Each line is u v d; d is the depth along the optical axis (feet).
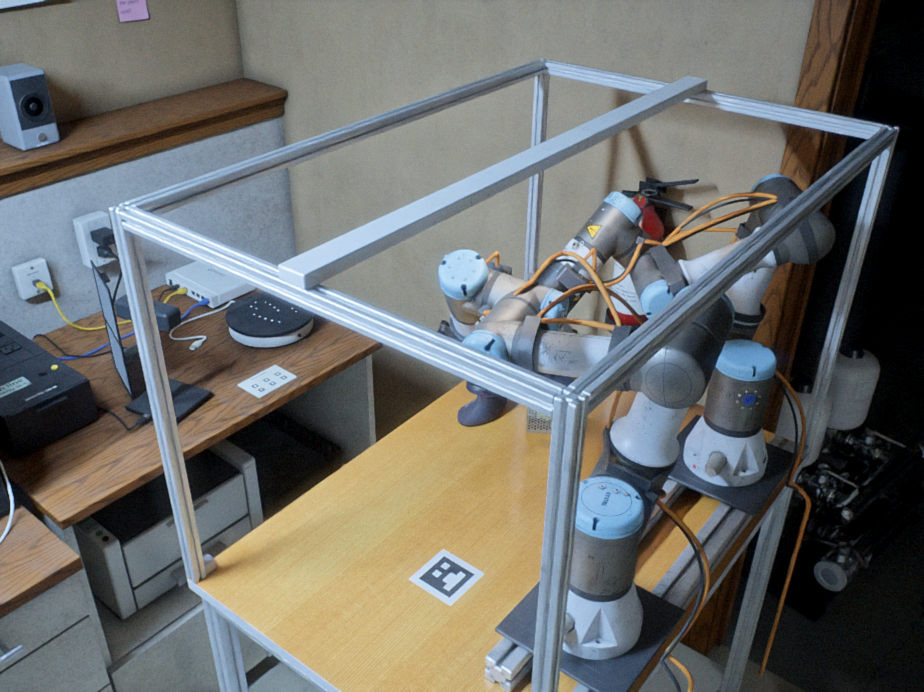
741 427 4.432
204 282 7.105
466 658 3.813
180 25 7.345
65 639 4.943
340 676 3.729
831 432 8.240
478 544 4.395
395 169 7.220
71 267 6.796
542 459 4.964
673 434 3.596
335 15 6.963
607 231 4.376
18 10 6.330
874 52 13.744
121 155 6.764
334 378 7.064
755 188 4.442
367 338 6.611
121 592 5.878
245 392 5.999
